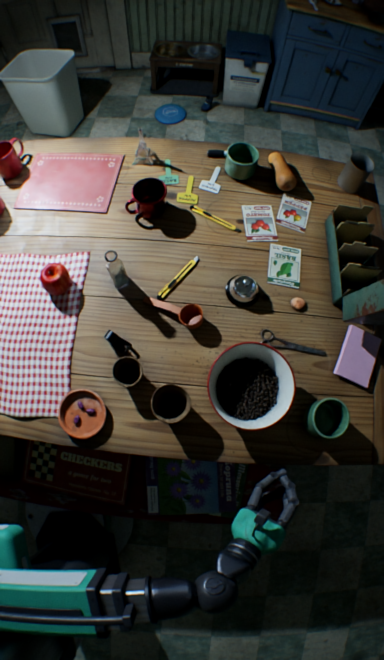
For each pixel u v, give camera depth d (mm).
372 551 1420
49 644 597
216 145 1004
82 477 1020
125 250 908
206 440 806
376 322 780
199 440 805
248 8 1556
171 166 978
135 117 1949
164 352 850
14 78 1415
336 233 889
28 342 839
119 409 815
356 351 852
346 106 1839
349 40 1360
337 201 973
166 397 821
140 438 801
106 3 1530
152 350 850
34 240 909
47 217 927
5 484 1031
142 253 907
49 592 436
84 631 422
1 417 796
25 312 858
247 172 929
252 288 848
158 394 775
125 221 929
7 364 823
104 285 884
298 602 1357
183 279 894
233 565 499
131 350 848
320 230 945
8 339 838
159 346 853
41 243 907
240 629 1319
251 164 899
